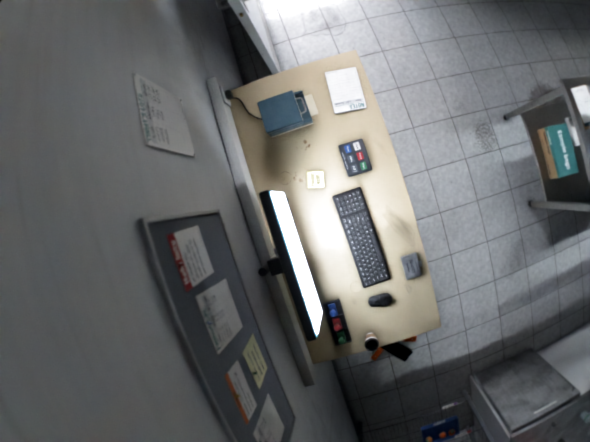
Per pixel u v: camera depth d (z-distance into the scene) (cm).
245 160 143.8
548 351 202.9
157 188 73.9
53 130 41.4
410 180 221.0
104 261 48.9
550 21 192.1
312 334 113.5
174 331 63.2
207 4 174.4
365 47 215.3
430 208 221.1
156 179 74.4
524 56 200.7
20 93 33.4
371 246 152.0
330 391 192.5
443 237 221.8
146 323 55.1
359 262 152.8
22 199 33.1
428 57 211.1
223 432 64.8
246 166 142.5
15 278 29.2
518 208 213.6
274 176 155.9
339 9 214.1
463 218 219.1
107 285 47.9
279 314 138.5
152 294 60.2
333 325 158.0
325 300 158.5
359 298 156.8
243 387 81.1
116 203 56.5
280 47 221.4
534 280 216.3
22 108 34.0
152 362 52.4
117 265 52.1
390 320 156.2
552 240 212.0
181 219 79.2
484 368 226.1
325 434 146.5
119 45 66.1
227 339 82.8
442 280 224.4
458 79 210.2
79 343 37.2
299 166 154.3
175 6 113.7
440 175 218.4
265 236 139.3
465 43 206.3
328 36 217.2
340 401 213.4
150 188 70.7
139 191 65.7
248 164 156.6
